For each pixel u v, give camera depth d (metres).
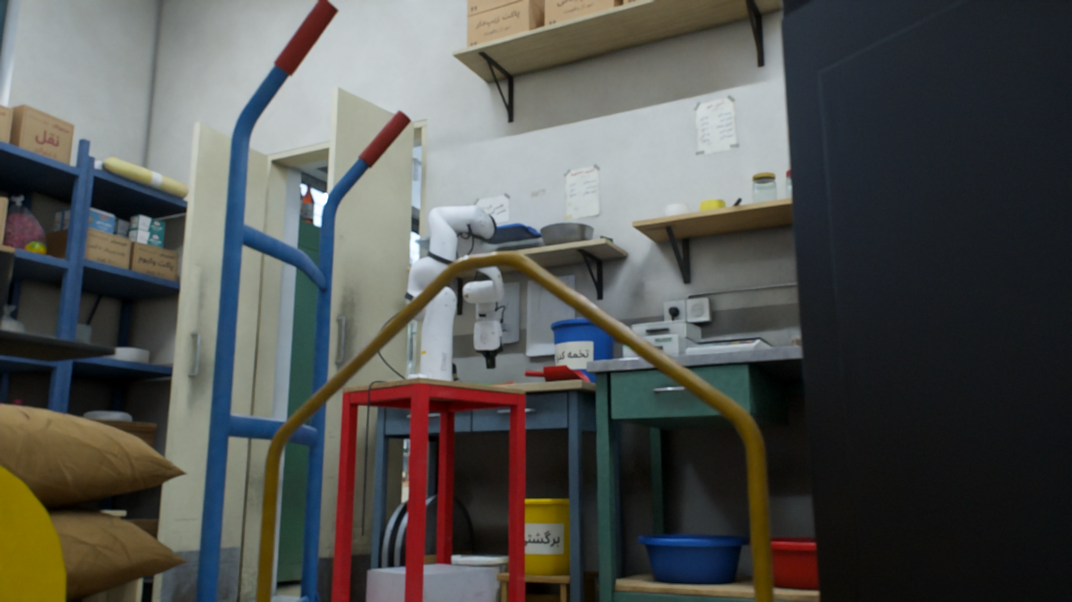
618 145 3.471
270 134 4.394
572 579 2.779
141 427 4.130
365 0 4.265
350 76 4.216
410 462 2.356
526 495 3.366
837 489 0.710
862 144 0.725
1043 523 0.570
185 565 3.609
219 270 3.928
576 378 2.916
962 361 0.629
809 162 0.773
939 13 0.677
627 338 0.823
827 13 0.776
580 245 3.214
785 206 2.894
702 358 2.564
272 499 0.970
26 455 1.431
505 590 2.918
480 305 3.138
